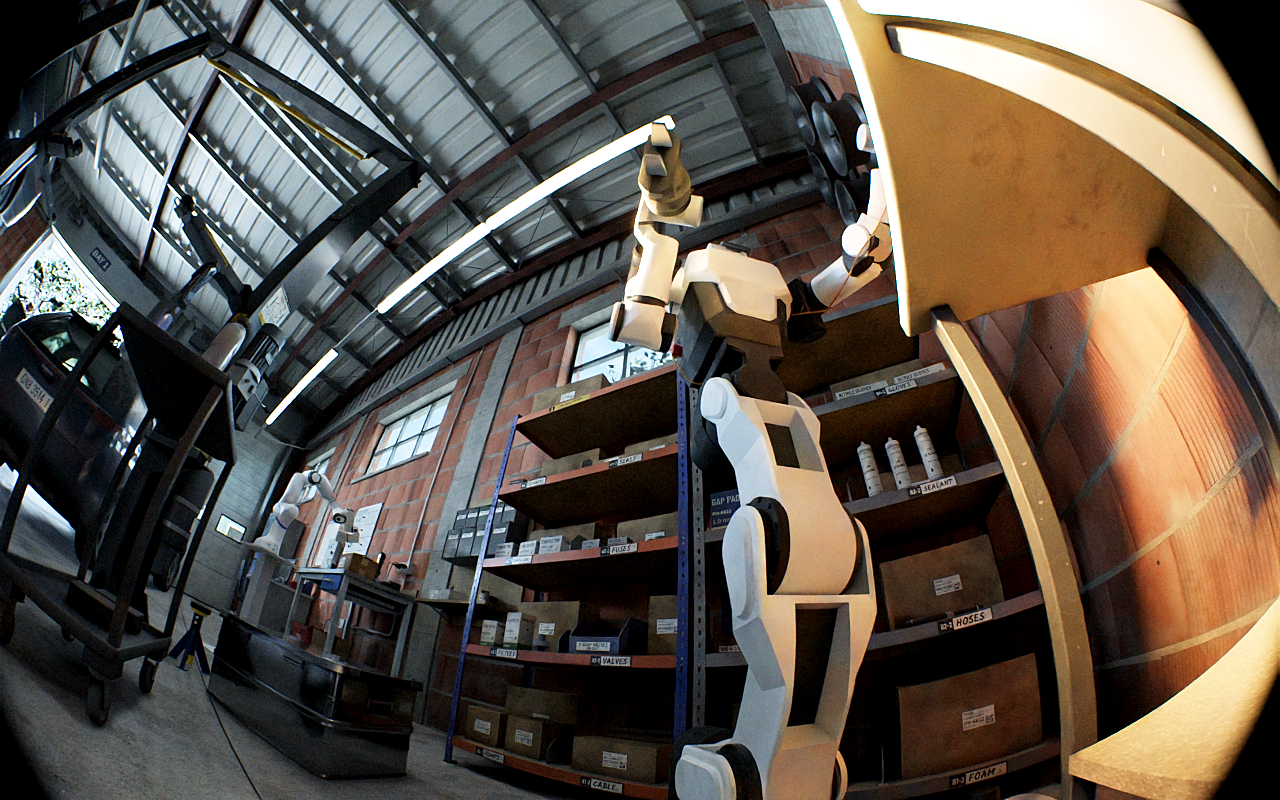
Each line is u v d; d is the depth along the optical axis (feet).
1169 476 1.044
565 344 11.244
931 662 3.429
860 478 5.191
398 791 2.438
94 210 7.637
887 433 4.710
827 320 5.020
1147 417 1.261
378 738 2.821
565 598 6.581
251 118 9.688
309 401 23.179
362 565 7.504
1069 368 2.222
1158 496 1.162
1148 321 1.093
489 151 12.284
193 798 0.695
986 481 3.222
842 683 1.343
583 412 7.104
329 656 3.240
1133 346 1.306
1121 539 1.606
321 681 2.598
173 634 3.946
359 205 7.617
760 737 1.321
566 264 15.569
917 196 1.102
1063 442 2.519
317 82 9.254
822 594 1.580
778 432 2.249
